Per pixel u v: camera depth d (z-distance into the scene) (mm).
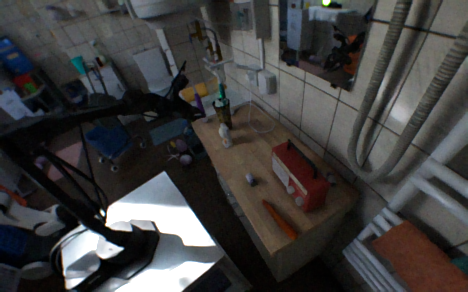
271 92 782
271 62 719
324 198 560
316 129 678
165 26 767
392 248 448
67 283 459
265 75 736
